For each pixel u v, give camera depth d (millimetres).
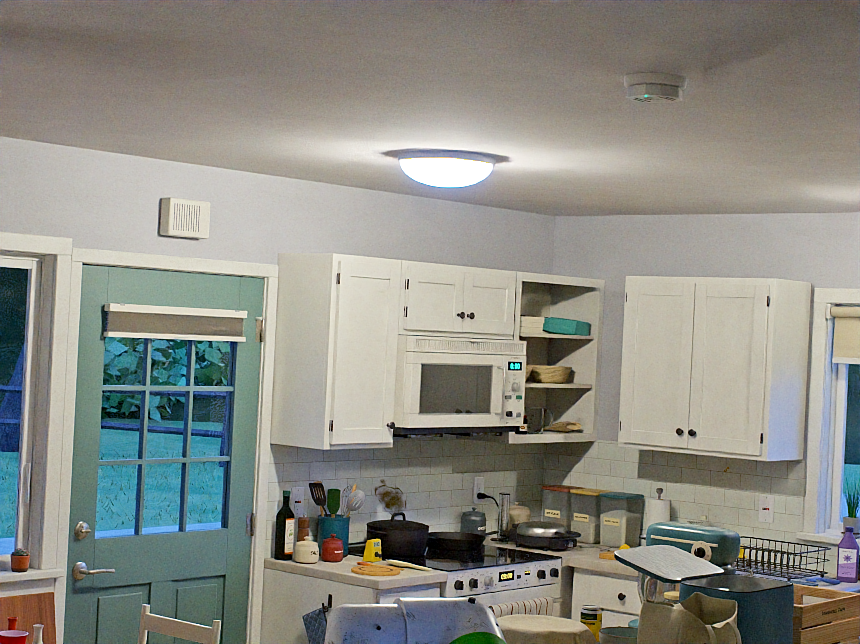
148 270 6072
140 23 3308
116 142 5576
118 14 3221
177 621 5296
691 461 7386
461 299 6918
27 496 5732
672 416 7091
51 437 5740
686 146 4911
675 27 3078
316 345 6397
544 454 7928
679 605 4418
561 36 3226
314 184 6706
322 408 6362
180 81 4082
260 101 4377
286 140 5267
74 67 3937
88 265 5865
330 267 6364
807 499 6992
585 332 7705
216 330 6301
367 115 4556
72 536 5848
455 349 6814
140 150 5802
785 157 5068
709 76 3618
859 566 6735
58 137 5507
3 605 5581
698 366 7007
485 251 7556
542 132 4744
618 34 3176
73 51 3699
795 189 6058
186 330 6190
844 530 6862
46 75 4091
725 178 5786
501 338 7164
